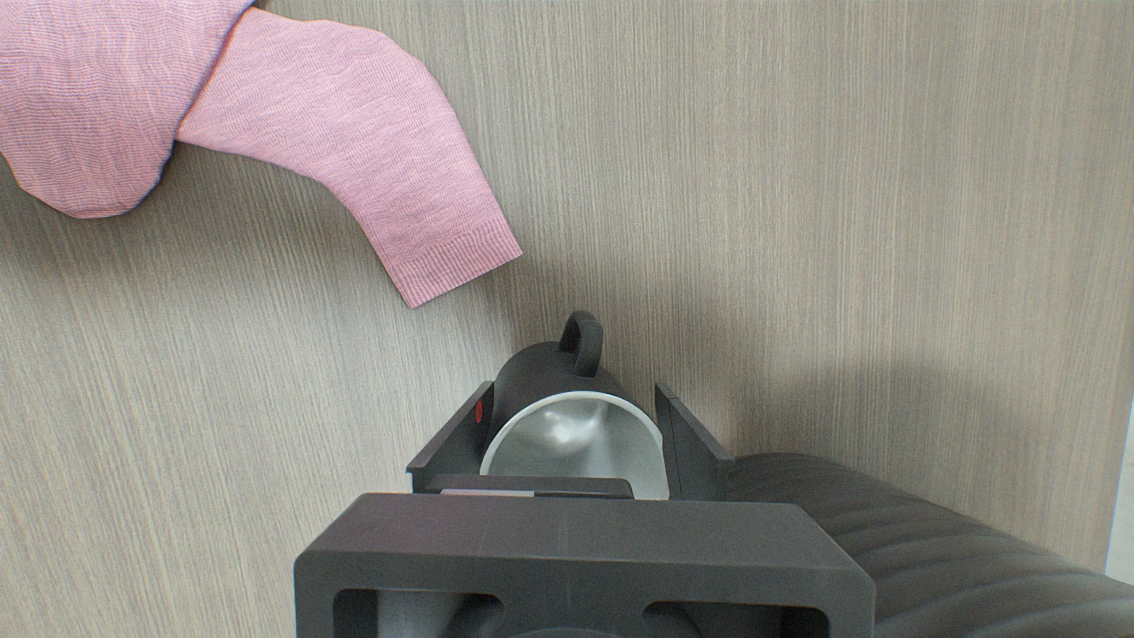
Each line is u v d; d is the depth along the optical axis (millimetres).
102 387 209
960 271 270
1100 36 258
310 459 230
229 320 213
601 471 208
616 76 221
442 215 211
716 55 226
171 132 188
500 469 190
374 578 65
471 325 231
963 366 282
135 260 203
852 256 257
